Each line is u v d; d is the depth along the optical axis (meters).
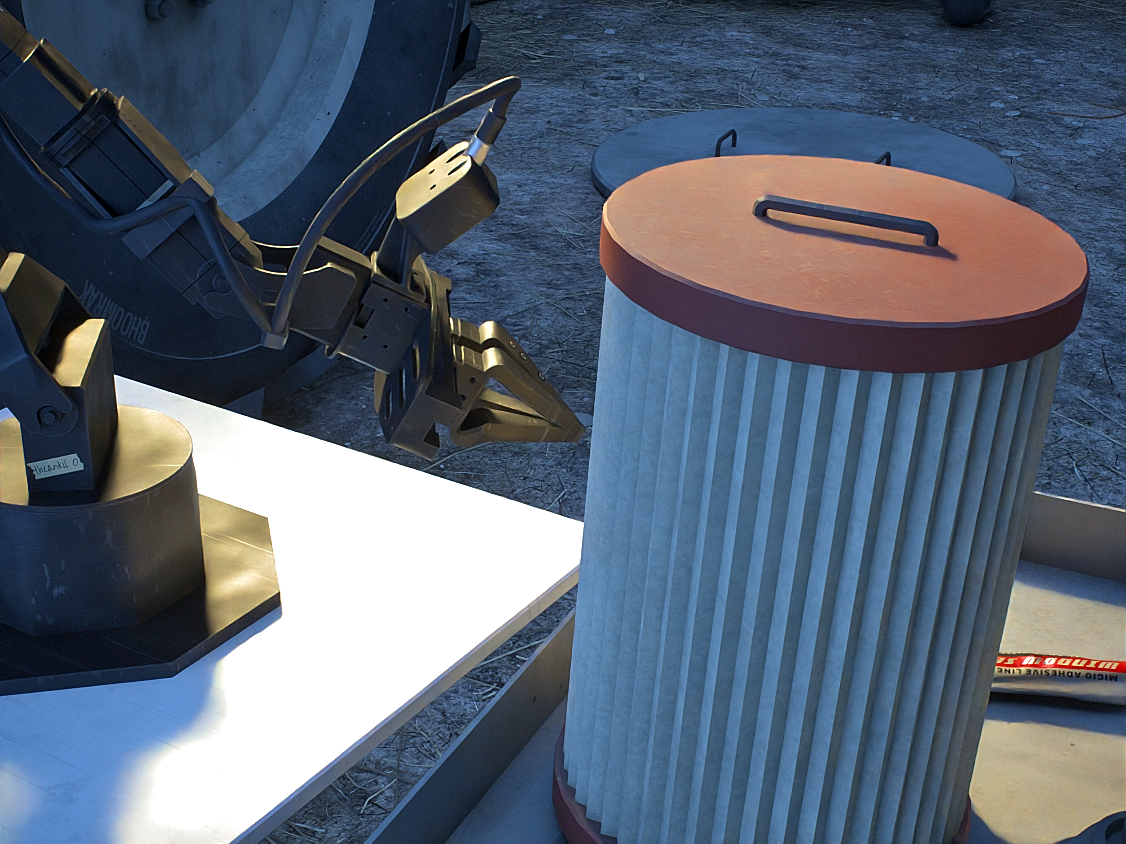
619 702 0.755
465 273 3.776
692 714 0.728
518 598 0.978
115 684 0.897
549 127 4.779
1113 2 6.323
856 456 0.663
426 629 0.948
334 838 2.089
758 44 5.666
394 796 2.163
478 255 3.877
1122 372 3.361
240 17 2.867
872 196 0.760
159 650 0.909
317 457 1.129
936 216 0.742
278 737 0.858
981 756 0.894
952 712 0.738
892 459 0.665
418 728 2.290
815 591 0.687
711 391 0.672
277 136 2.954
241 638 0.937
